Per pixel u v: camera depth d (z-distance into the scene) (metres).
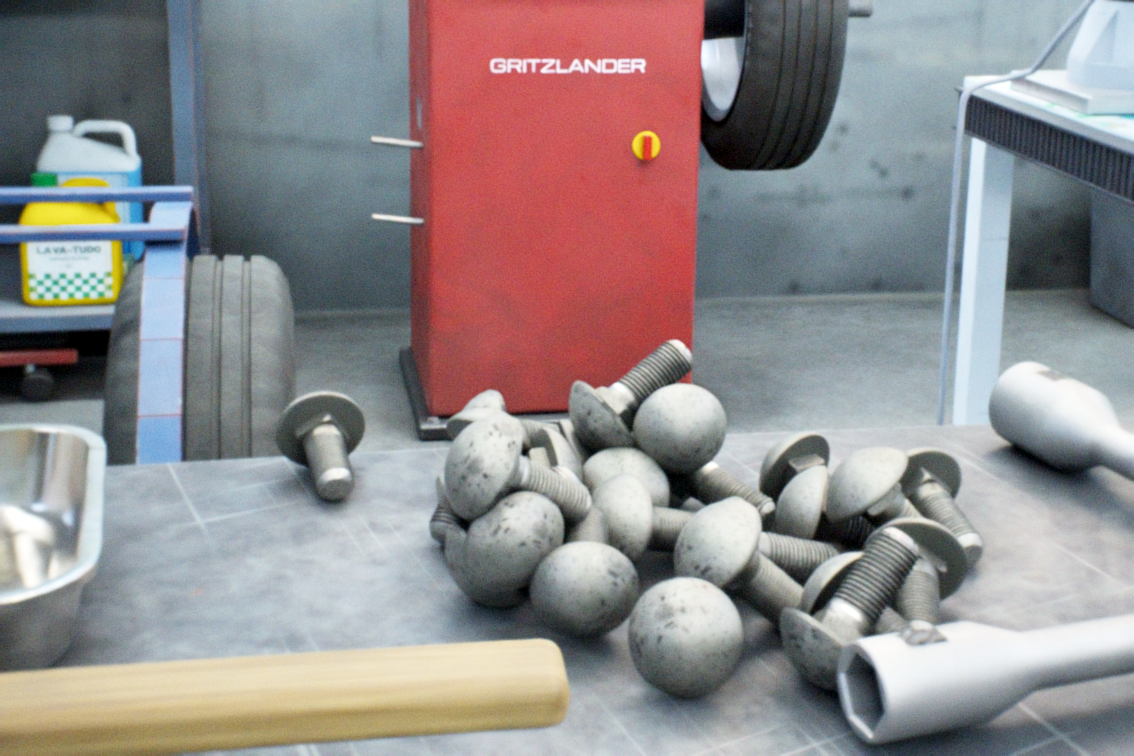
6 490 0.578
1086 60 1.694
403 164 3.834
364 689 0.396
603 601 0.492
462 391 3.090
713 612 0.468
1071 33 4.087
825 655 0.465
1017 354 3.689
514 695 0.399
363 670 0.404
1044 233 4.190
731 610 0.471
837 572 0.488
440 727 0.398
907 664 0.442
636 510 0.535
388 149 3.820
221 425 1.610
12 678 0.400
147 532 0.577
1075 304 4.104
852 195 4.068
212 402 1.627
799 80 3.004
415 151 3.261
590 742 0.450
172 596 0.530
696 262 4.026
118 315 1.711
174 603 0.526
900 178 4.083
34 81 3.642
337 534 0.577
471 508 0.493
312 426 0.622
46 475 0.578
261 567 0.551
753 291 4.072
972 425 0.701
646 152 3.034
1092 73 1.687
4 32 3.609
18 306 3.223
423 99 3.060
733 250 4.038
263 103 3.743
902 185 4.087
